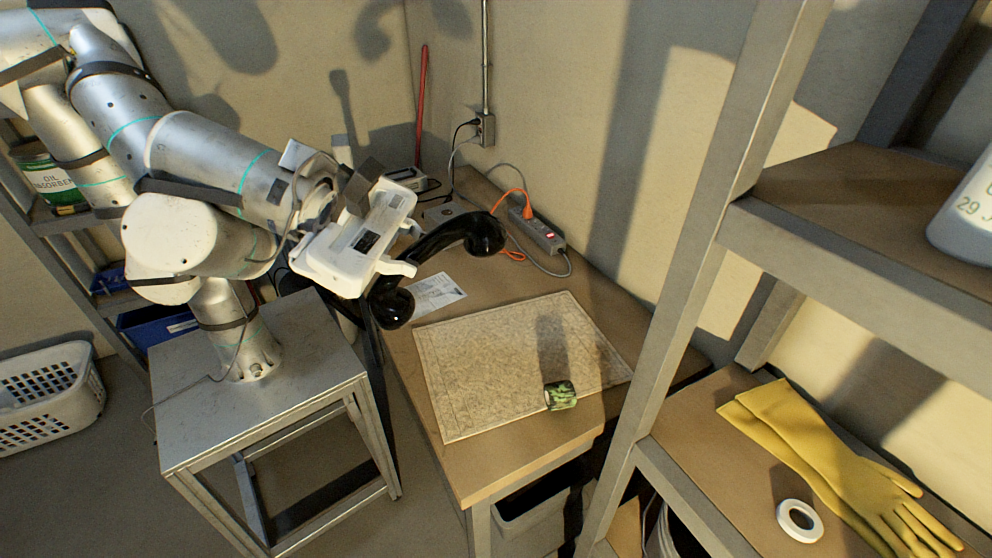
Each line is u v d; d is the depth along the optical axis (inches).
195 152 18.78
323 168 20.91
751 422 27.08
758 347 29.20
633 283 41.48
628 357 35.75
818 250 13.41
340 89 75.87
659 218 36.00
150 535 56.99
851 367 25.84
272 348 43.35
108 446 67.23
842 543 21.74
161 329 71.31
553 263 46.43
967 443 21.88
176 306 81.54
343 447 67.02
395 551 55.43
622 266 42.19
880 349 24.15
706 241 16.92
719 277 32.40
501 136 56.27
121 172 27.33
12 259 66.80
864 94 21.39
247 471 58.78
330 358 44.43
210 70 65.61
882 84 20.66
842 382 26.58
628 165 37.37
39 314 72.78
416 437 68.36
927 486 24.09
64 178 56.78
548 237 48.04
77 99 22.23
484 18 49.30
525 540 49.38
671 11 29.37
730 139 14.77
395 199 22.80
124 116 22.15
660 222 36.04
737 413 27.66
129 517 58.80
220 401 40.24
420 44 71.78
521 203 56.88
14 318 71.34
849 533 22.11
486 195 59.24
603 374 34.13
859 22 20.73
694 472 24.72
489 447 29.35
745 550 21.51
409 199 23.23
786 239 14.20
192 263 18.87
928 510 22.99
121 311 65.57
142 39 60.04
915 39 17.95
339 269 18.39
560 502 49.44
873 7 20.11
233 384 41.81
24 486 62.22
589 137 40.83
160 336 71.97
